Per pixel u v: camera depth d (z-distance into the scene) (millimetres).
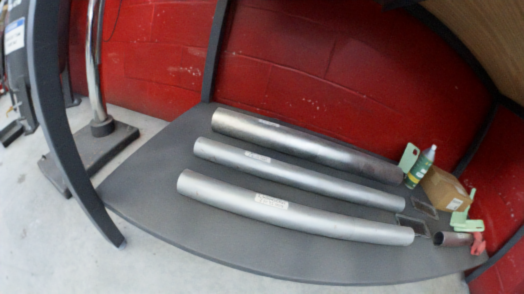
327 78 631
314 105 698
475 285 248
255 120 512
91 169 442
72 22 550
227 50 634
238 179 407
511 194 241
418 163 525
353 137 738
